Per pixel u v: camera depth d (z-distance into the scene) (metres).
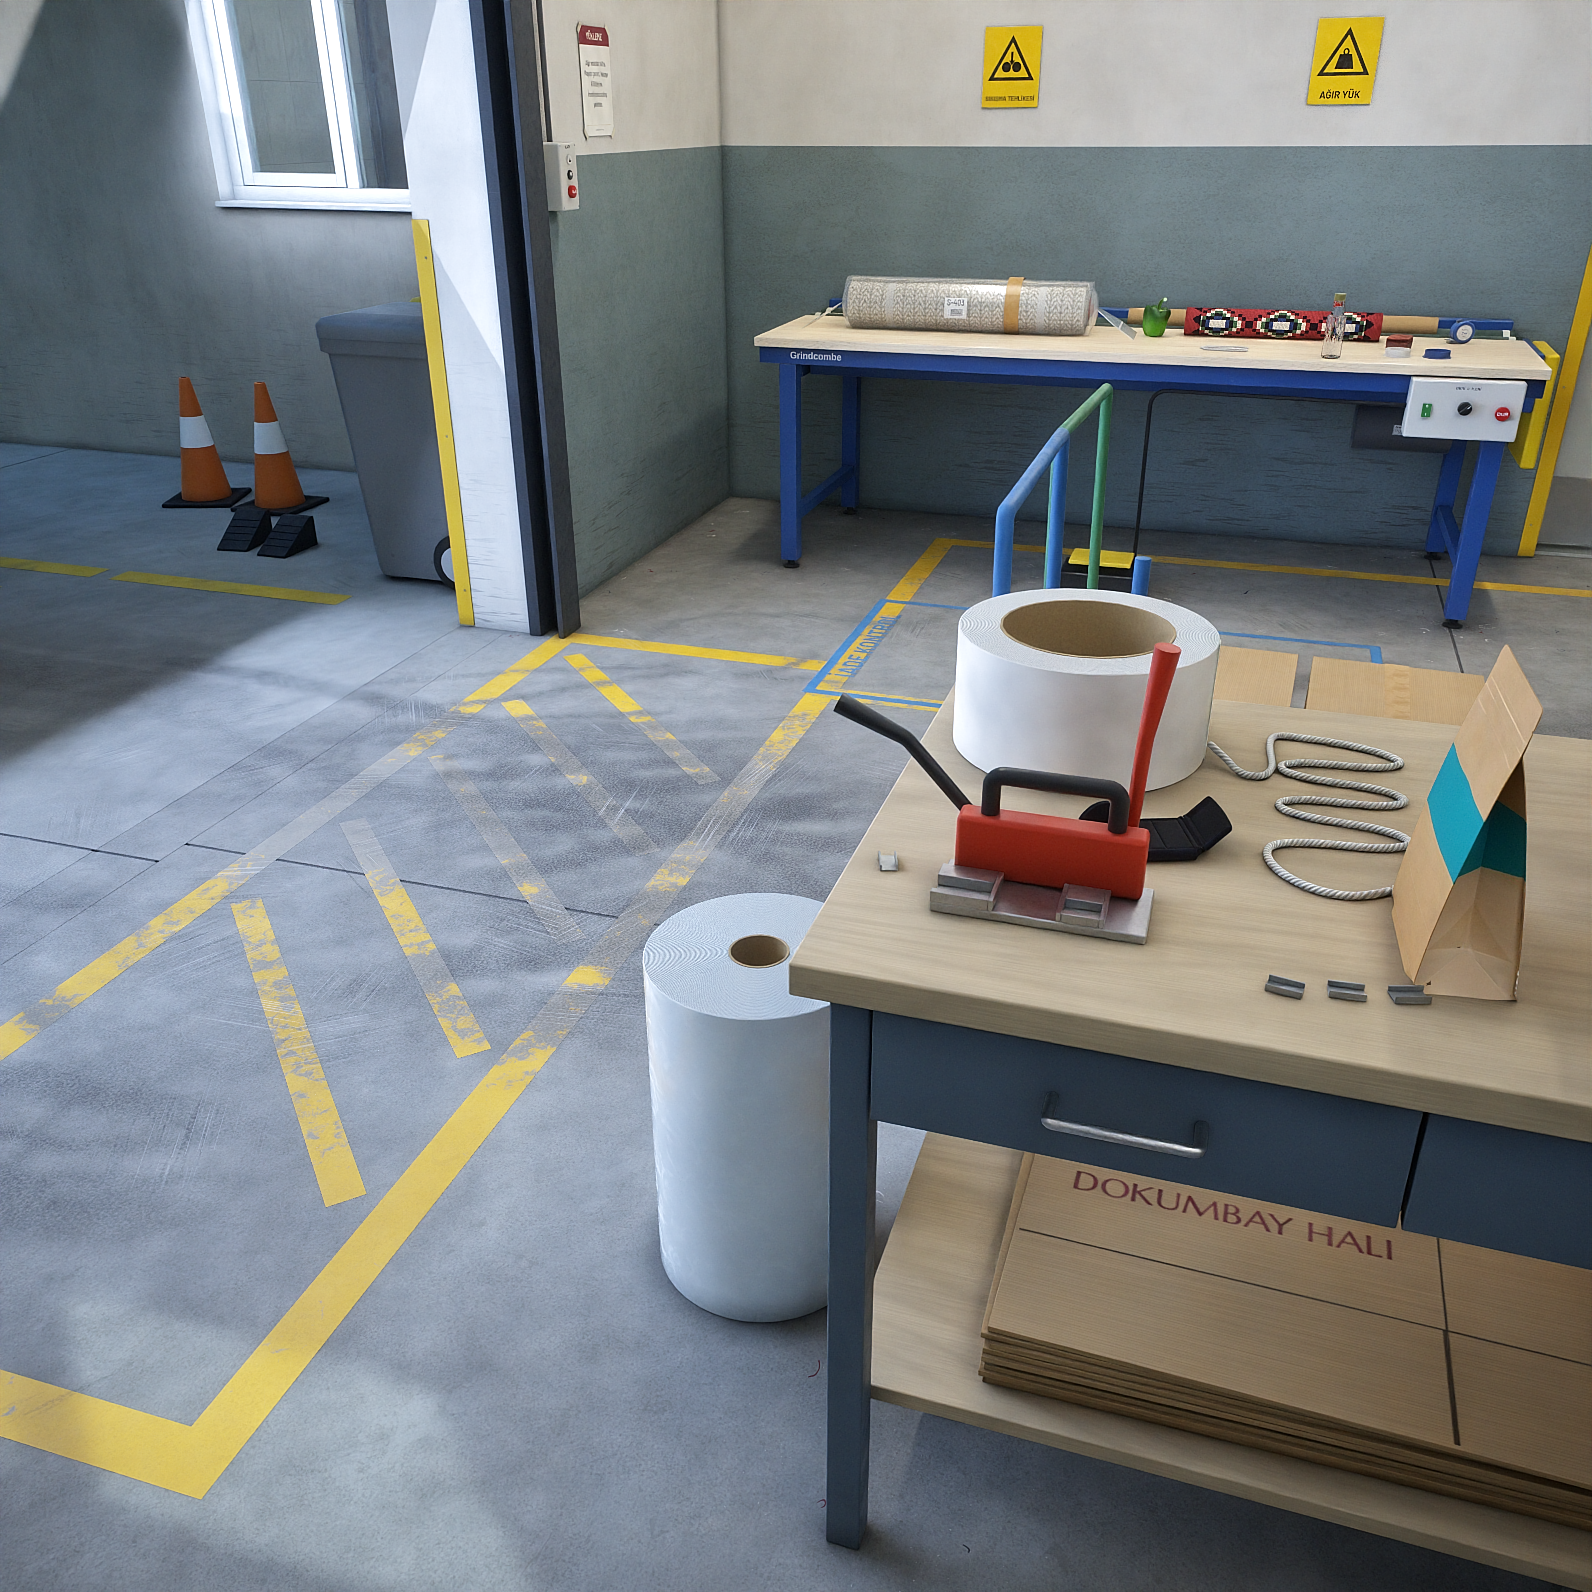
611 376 4.679
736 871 3.002
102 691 3.943
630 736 3.652
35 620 4.490
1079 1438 1.468
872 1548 1.594
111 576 4.911
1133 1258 1.589
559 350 4.311
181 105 5.830
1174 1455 1.450
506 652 4.220
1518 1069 1.096
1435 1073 1.091
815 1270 1.870
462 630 4.399
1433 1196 1.154
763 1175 1.774
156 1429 1.743
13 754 3.560
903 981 1.206
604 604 4.628
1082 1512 1.635
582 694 3.915
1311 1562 1.580
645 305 4.861
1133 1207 1.663
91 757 3.542
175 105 5.838
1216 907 1.317
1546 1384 1.436
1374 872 1.376
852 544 5.257
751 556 5.120
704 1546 1.597
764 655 4.190
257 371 6.257
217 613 4.551
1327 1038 1.132
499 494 4.202
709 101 5.161
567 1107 2.294
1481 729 1.193
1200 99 4.772
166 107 5.855
